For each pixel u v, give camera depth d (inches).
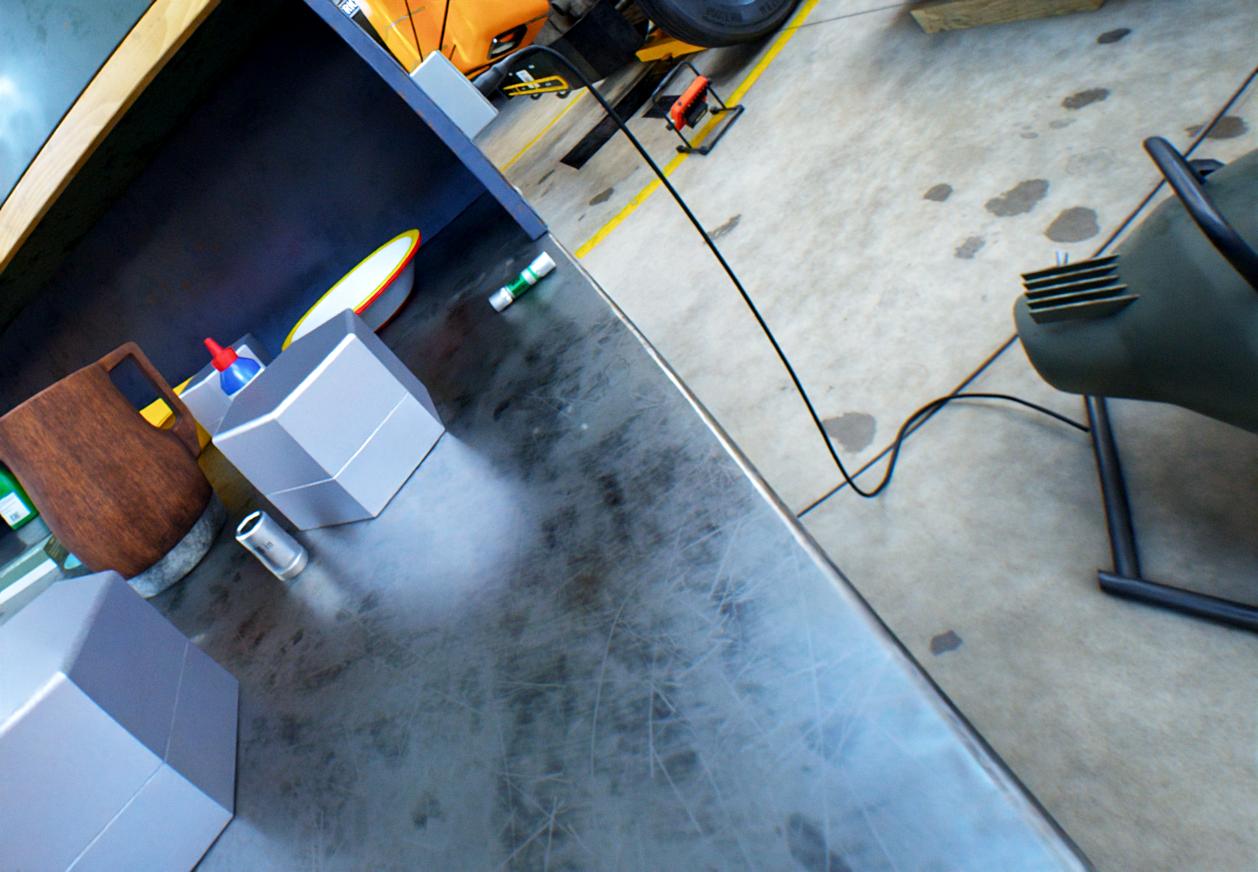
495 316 11.98
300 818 2.63
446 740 2.81
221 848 2.56
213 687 4.86
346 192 27.21
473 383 9.90
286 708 4.34
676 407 4.76
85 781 2.79
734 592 2.31
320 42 27.33
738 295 35.38
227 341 30.24
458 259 18.91
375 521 7.73
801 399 21.67
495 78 20.85
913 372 15.39
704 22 66.29
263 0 24.23
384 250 24.14
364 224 26.92
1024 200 13.76
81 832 2.39
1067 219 10.94
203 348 30.89
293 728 3.93
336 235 27.50
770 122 49.09
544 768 2.05
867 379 17.99
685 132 70.95
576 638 3.06
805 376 22.66
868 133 30.88
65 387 12.19
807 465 17.85
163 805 2.83
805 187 35.79
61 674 3.55
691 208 53.99
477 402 9.07
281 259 28.70
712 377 31.07
